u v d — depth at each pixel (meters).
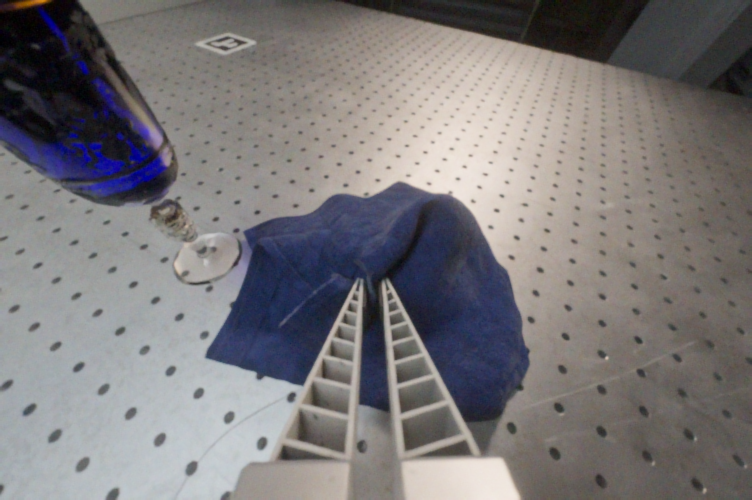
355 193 0.259
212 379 0.157
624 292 0.210
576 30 3.042
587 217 0.259
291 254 0.164
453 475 0.056
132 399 0.148
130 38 0.451
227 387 0.155
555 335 0.186
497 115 0.370
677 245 0.244
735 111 0.426
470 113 0.368
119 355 0.161
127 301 0.181
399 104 0.371
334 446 0.077
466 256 0.181
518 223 0.248
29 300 0.178
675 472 0.144
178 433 0.141
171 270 0.197
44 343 0.163
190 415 0.146
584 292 0.208
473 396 0.139
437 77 0.433
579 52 2.958
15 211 0.221
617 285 0.214
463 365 0.151
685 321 0.198
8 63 0.075
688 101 0.438
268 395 0.154
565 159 0.316
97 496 0.125
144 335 0.169
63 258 0.198
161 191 0.132
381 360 0.162
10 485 0.125
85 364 0.157
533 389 0.164
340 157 0.291
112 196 0.117
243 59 0.429
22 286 0.183
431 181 0.276
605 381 0.170
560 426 0.153
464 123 0.351
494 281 0.183
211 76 0.386
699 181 0.306
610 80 0.471
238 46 0.459
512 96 0.408
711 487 0.141
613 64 1.339
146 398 0.149
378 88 0.397
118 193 0.117
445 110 0.369
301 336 0.143
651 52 1.190
